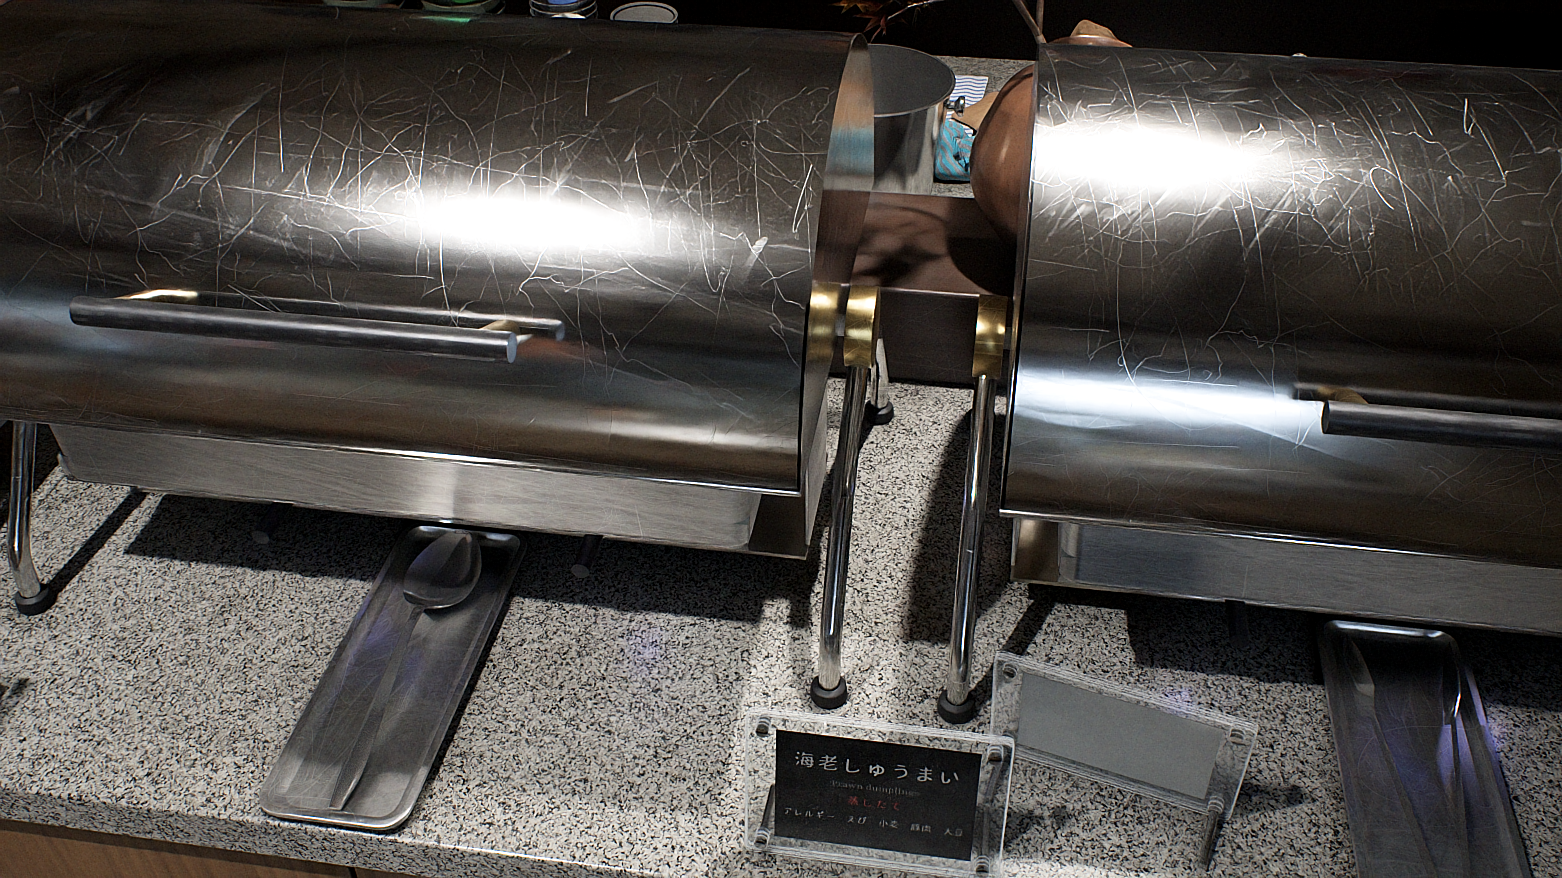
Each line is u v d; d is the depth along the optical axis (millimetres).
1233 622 997
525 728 1023
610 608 1116
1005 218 1243
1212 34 3433
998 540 1171
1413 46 3373
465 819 962
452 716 1021
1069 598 1118
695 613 1111
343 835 957
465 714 1034
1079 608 1110
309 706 1026
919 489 1223
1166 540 920
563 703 1041
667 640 1089
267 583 1143
